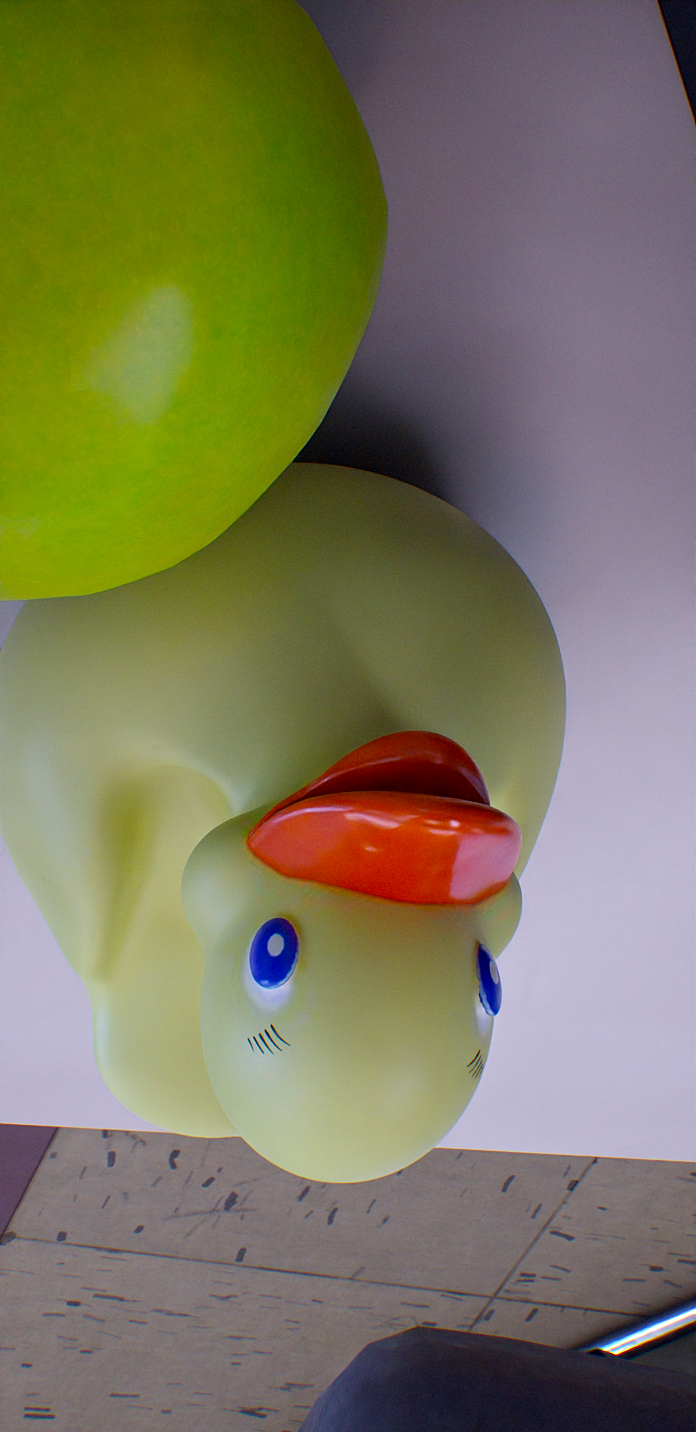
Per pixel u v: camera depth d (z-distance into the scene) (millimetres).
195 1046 373
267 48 279
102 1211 1849
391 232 346
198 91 271
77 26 269
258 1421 2049
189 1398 2020
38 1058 457
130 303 269
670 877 436
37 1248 1874
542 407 367
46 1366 1978
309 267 280
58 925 362
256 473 291
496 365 362
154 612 343
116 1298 1923
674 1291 1963
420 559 346
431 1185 1853
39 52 268
